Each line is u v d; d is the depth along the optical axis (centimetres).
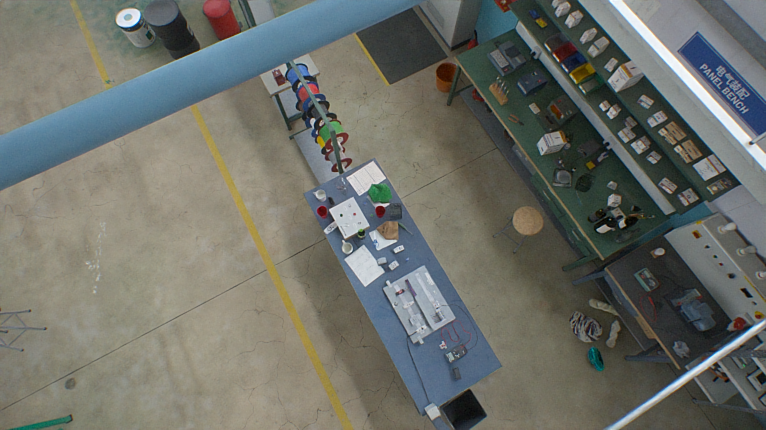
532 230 397.2
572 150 390.7
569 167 385.2
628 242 363.0
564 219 388.2
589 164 383.8
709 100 229.6
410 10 547.4
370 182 379.3
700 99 229.8
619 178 382.0
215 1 493.1
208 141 486.1
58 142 28.9
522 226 398.3
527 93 401.4
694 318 337.4
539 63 421.1
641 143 331.9
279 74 406.0
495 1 422.8
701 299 352.8
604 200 375.1
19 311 411.4
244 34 31.2
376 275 352.7
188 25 496.0
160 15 468.2
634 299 352.6
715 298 351.4
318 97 370.0
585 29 342.1
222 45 30.9
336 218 360.7
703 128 231.9
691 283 357.1
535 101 407.1
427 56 524.8
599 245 362.0
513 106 405.3
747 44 249.1
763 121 267.8
